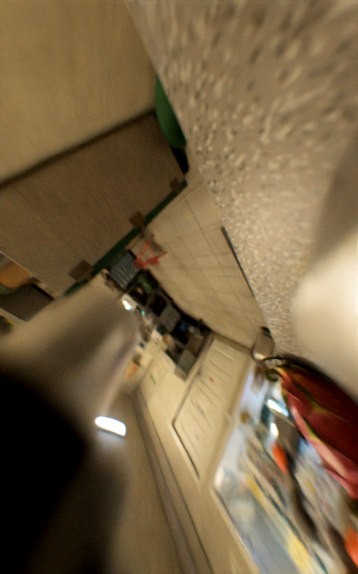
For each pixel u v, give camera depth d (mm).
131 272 3061
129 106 591
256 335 2015
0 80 275
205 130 72
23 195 458
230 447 2021
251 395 2488
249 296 1465
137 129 683
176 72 63
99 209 593
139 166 695
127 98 549
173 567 1462
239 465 2267
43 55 292
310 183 61
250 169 71
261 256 103
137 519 1568
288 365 181
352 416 129
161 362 3802
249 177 74
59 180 512
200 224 1195
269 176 68
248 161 69
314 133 51
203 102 65
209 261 1488
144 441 2638
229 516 1591
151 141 731
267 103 53
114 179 626
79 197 550
